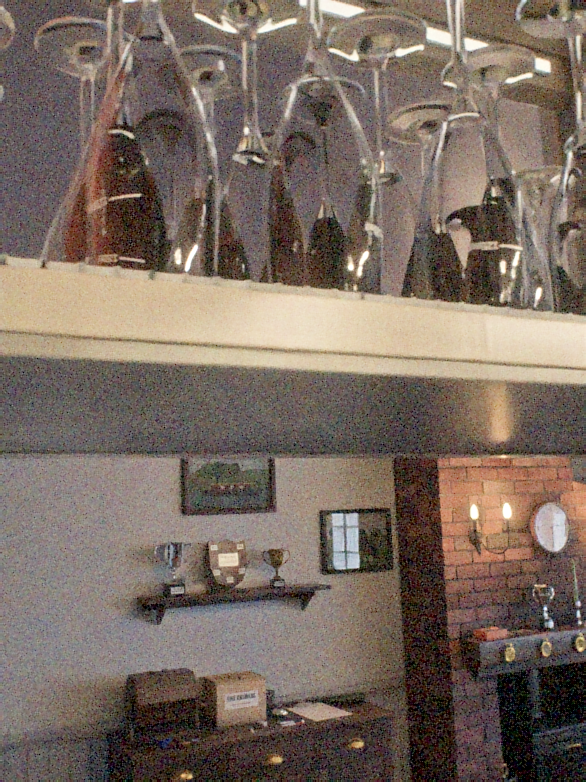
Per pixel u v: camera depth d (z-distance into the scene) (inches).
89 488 149.03
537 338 13.48
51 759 138.50
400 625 174.87
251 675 150.33
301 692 161.71
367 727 147.65
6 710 136.52
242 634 158.01
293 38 28.73
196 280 11.19
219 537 159.12
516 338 13.28
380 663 171.07
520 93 33.09
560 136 34.96
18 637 139.26
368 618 171.52
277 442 22.19
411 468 173.22
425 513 168.03
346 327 11.86
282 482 167.47
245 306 11.19
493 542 168.08
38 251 60.50
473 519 160.36
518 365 13.30
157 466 155.69
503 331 13.18
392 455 27.20
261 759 137.44
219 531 159.33
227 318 11.04
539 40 32.69
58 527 145.34
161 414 15.51
